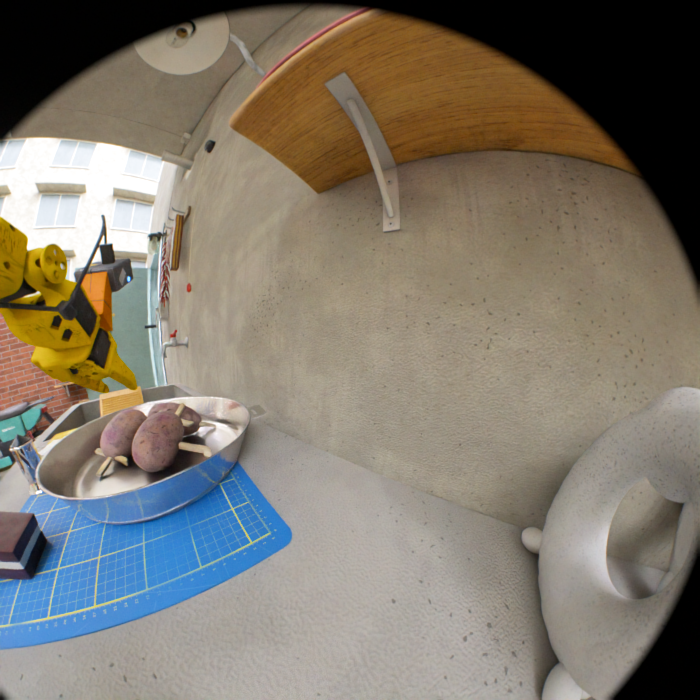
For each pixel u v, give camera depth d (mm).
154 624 61
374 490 217
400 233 144
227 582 106
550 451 102
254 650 64
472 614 68
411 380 195
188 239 509
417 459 212
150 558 105
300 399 321
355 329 222
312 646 69
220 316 439
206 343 539
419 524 162
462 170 66
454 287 133
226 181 284
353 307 214
